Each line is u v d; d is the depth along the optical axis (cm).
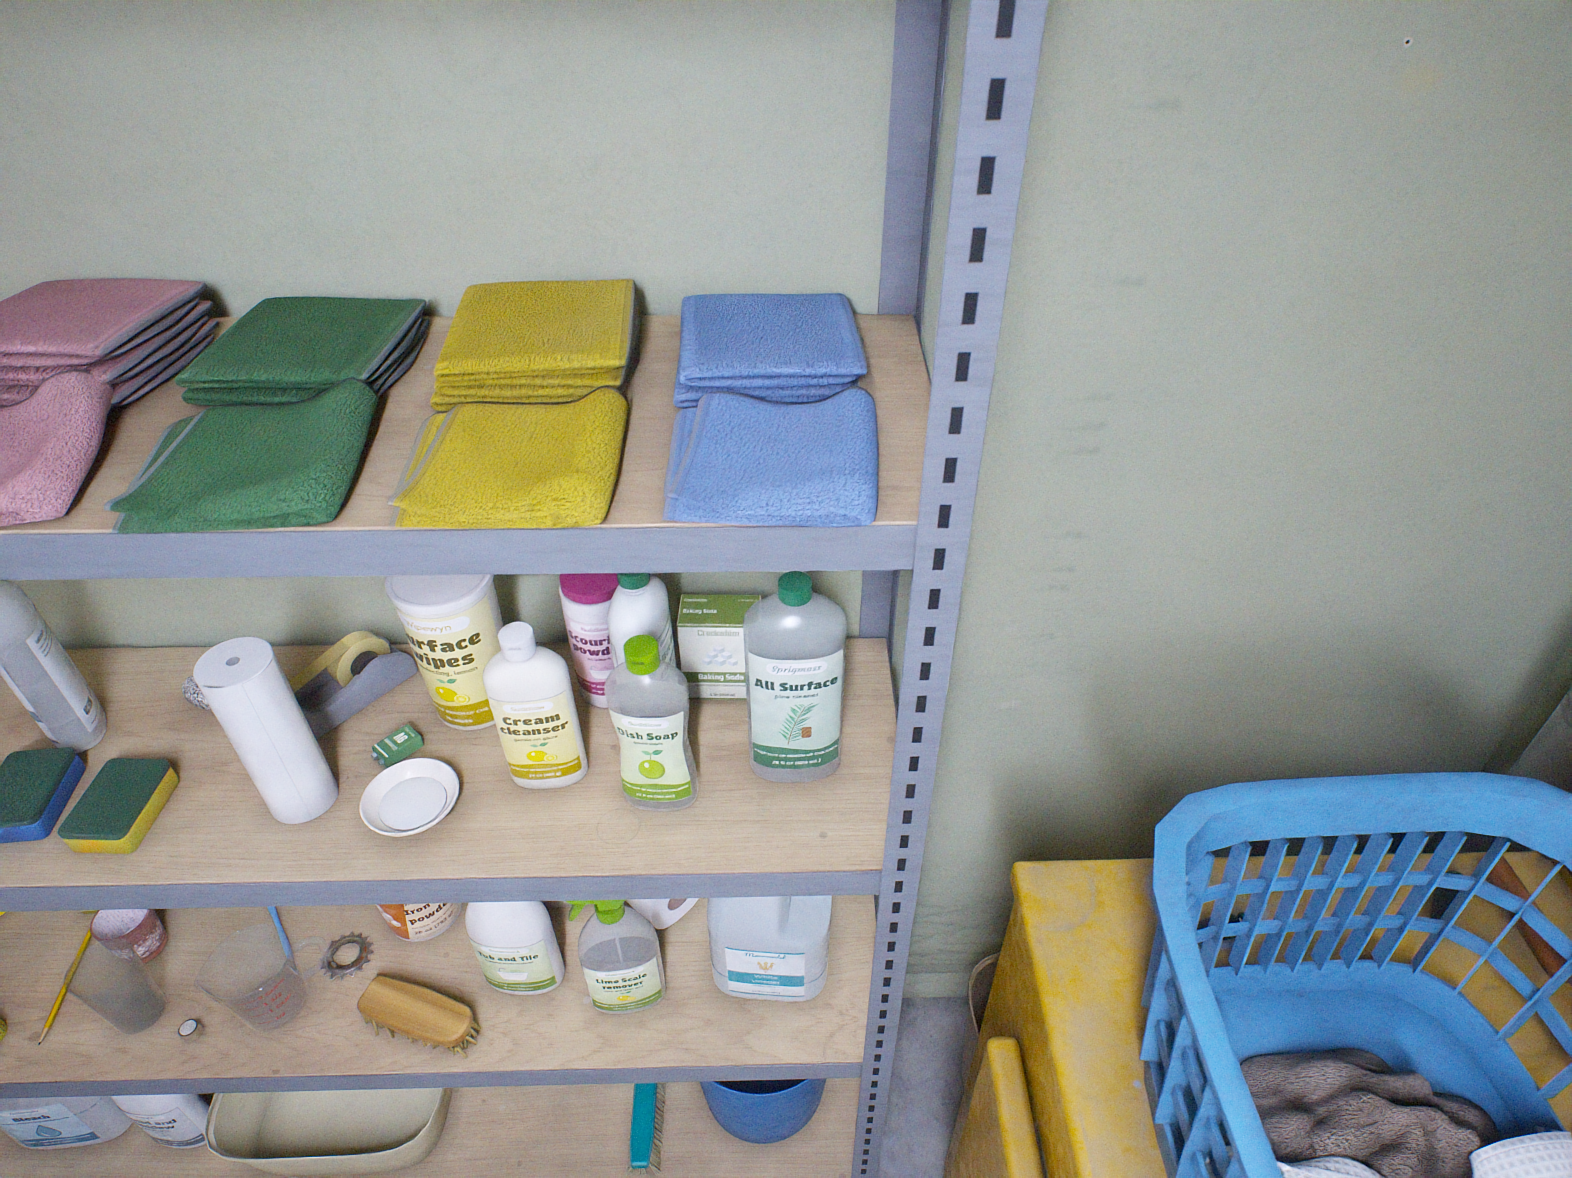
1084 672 128.6
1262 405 103.1
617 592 97.1
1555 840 75.1
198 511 67.0
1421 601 122.0
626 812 101.3
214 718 110.5
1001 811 147.8
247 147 83.9
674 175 86.3
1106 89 82.7
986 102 50.7
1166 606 121.4
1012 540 114.0
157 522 67.2
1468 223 91.0
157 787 100.4
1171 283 94.1
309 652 118.5
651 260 91.2
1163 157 86.4
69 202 86.4
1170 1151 75.9
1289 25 80.0
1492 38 81.0
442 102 82.0
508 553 69.4
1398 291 95.2
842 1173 152.9
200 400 78.6
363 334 82.0
